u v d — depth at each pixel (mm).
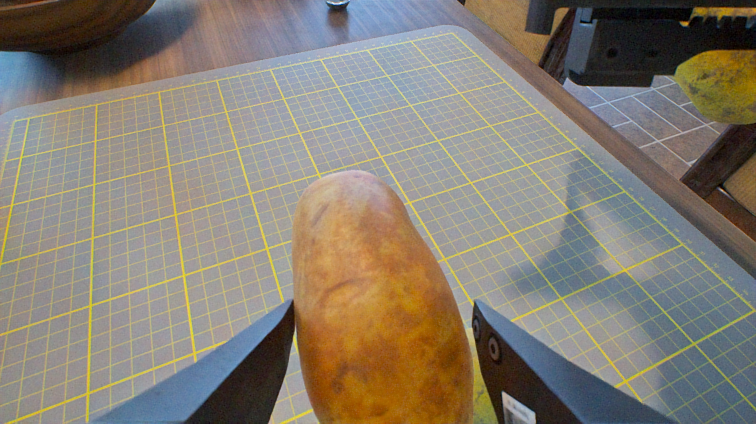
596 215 266
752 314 222
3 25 304
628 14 117
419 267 116
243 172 284
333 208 120
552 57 677
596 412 69
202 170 284
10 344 202
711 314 222
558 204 271
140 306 217
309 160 293
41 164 284
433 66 379
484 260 241
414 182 281
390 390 98
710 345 210
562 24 641
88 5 322
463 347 117
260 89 348
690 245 252
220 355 88
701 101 173
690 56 116
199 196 268
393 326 102
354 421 99
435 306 112
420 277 113
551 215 265
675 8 115
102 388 190
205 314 215
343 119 324
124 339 205
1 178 275
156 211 259
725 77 161
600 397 73
